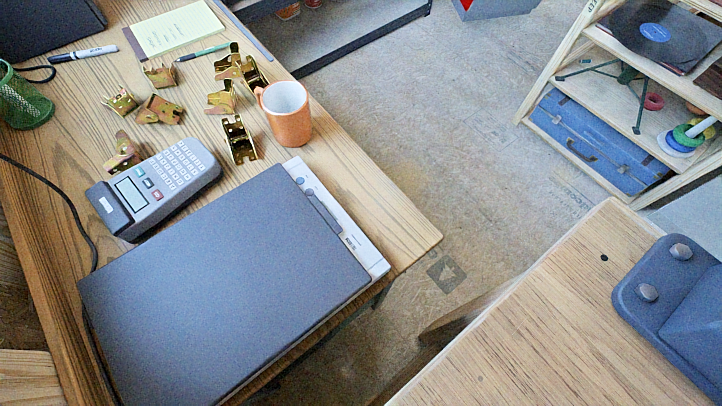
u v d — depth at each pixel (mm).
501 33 1911
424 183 1445
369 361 1122
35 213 550
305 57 1679
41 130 628
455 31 1913
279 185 530
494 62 1800
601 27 1132
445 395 302
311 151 616
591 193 1436
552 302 341
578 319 334
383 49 1833
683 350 302
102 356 455
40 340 618
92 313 437
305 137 606
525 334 327
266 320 436
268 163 603
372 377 1101
